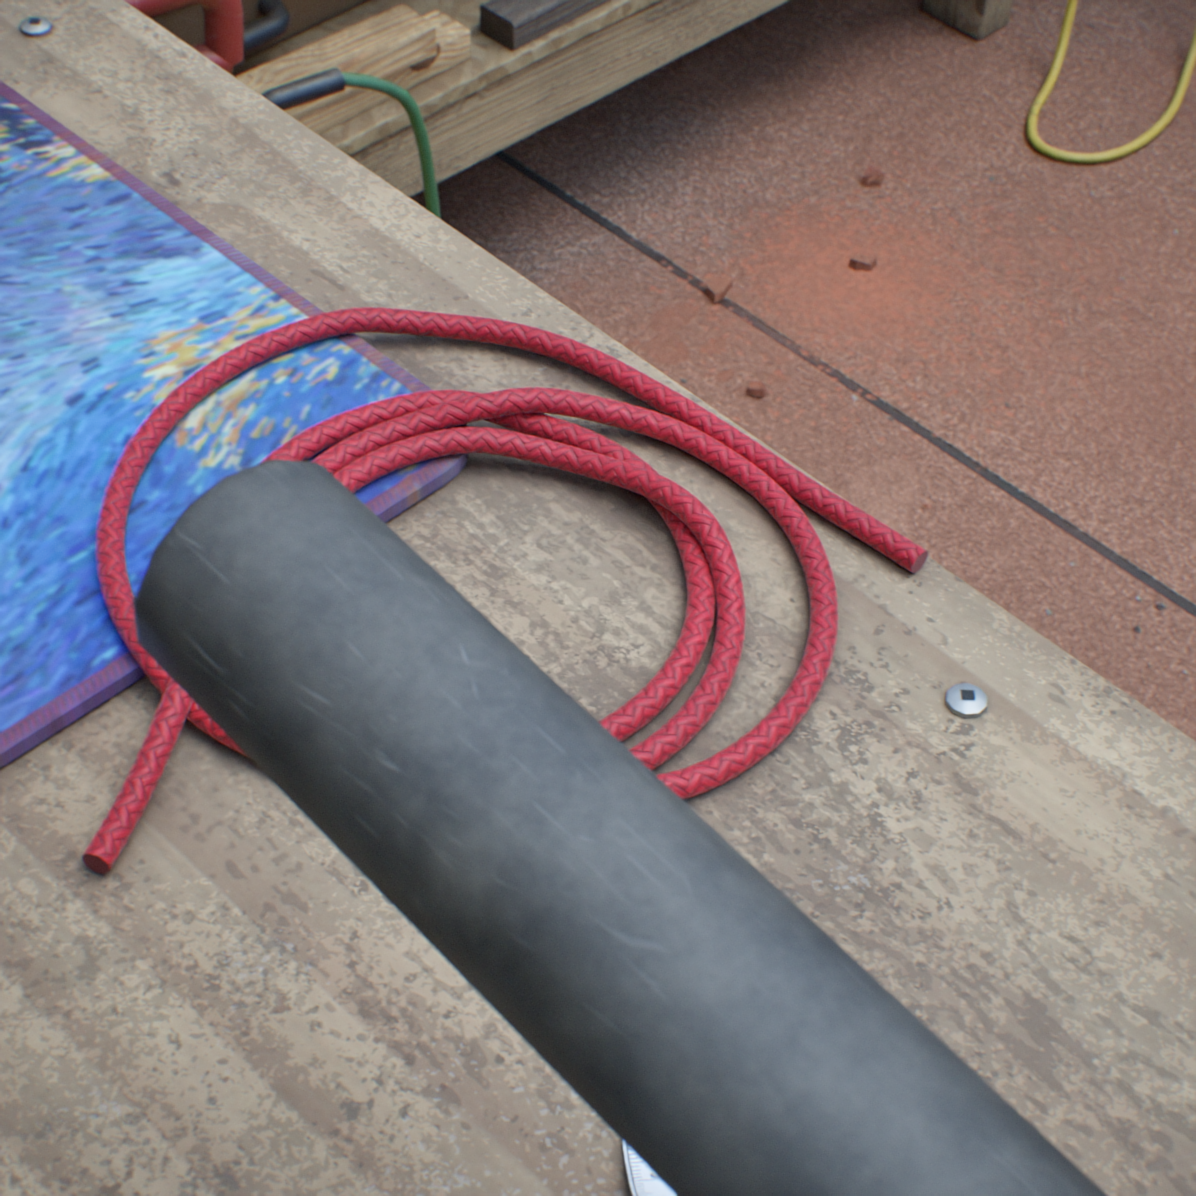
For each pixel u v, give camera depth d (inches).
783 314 71.60
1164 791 15.84
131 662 16.10
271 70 59.83
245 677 9.58
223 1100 13.87
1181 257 74.47
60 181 20.03
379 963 14.60
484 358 18.83
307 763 9.45
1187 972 14.78
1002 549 64.70
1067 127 79.49
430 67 62.96
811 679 16.17
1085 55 82.77
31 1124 13.70
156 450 17.65
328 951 14.66
